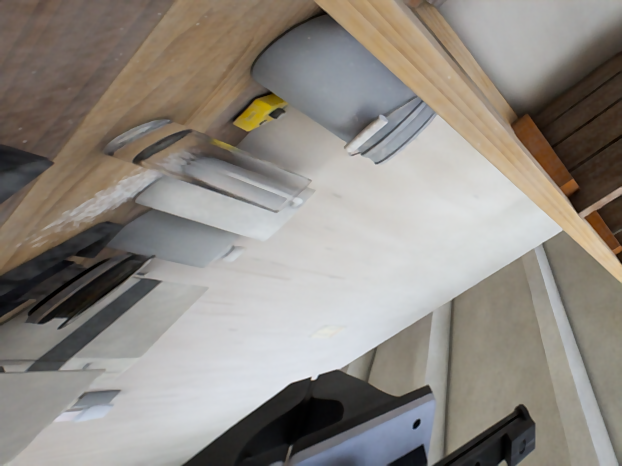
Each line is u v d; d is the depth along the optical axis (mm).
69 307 304
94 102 163
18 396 236
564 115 550
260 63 270
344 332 1149
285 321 945
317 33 284
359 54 319
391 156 376
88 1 115
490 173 754
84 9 116
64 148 177
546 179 268
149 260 377
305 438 65
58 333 385
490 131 204
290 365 1206
